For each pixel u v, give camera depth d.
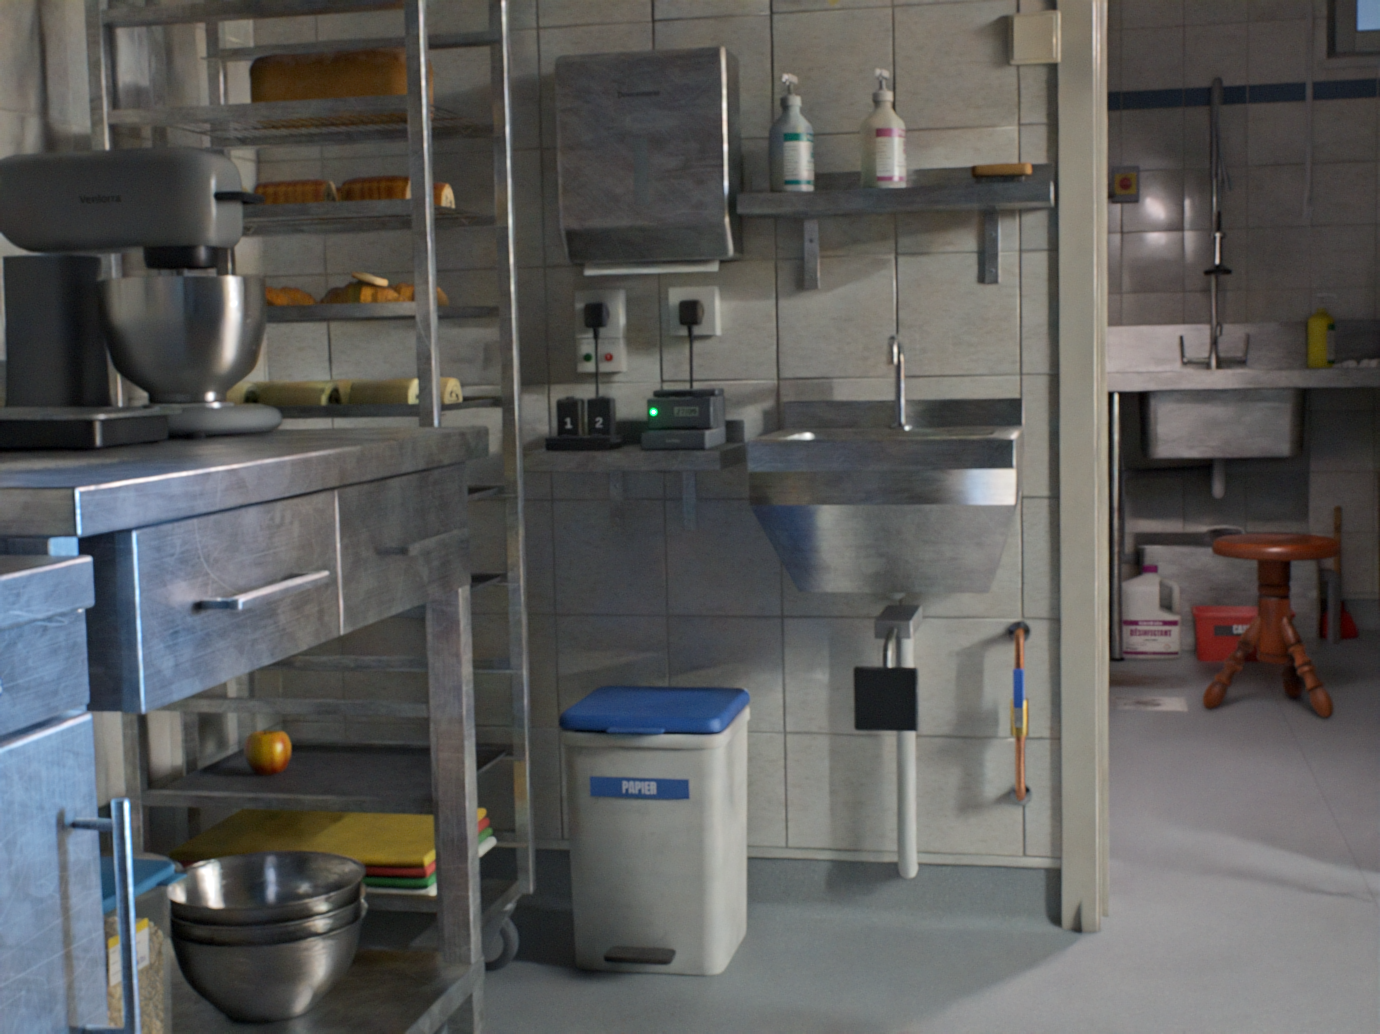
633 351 3.193
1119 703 5.043
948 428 3.033
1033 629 3.090
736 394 3.161
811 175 3.015
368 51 2.757
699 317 3.102
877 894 3.193
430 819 2.887
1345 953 2.975
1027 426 3.060
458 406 2.734
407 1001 2.283
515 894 2.950
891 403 3.091
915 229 3.070
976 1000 2.803
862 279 3.096
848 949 3.052
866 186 2.983
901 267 3.081
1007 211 3.035
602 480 3.226
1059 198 3.008
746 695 3.096
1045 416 3.053
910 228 3.071
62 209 2.236
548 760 3.296
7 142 2.547
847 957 3.012
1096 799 3.086
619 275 3.186
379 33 3.238
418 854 2.688
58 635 1.373
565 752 2.957
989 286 3.053
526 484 3.257
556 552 3.257
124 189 2.216
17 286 2.267
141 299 2.182
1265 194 6.120
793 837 3.212
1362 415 6.119
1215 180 6.027
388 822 2.875
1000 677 3.109
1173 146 6.169
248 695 3.044
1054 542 3.069
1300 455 5.634
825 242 3.104
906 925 3.167
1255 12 6.074
